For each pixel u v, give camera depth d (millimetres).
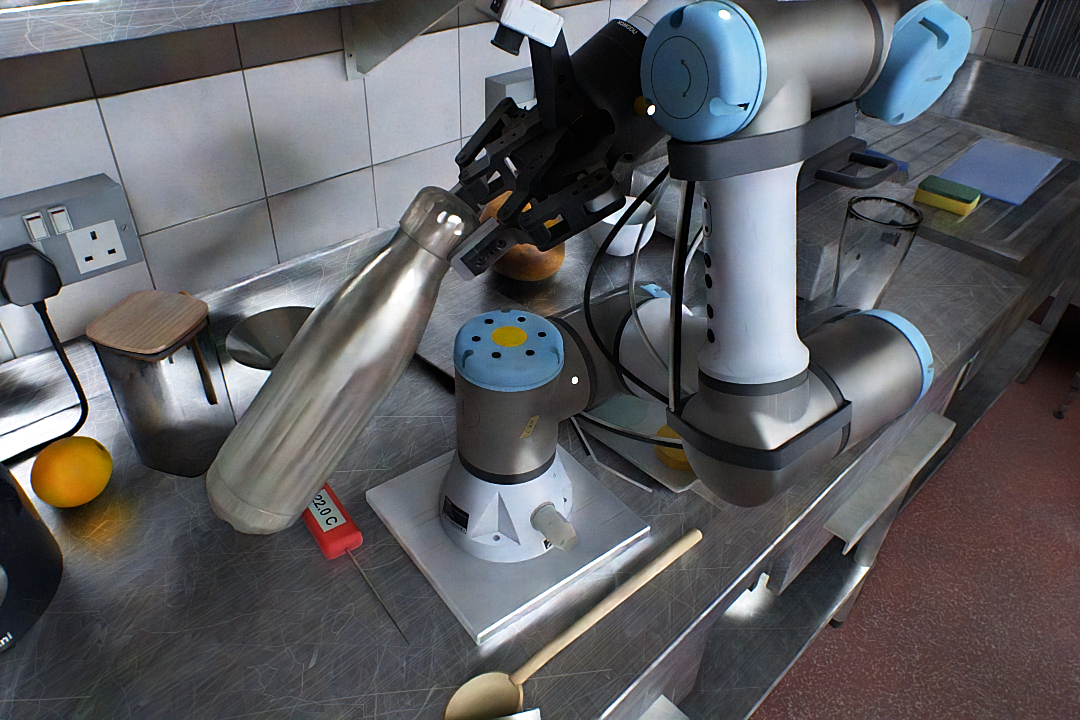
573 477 782
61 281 742
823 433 442
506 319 641
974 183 1468
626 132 449
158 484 771
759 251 397
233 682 608
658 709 701
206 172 860
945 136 1682
